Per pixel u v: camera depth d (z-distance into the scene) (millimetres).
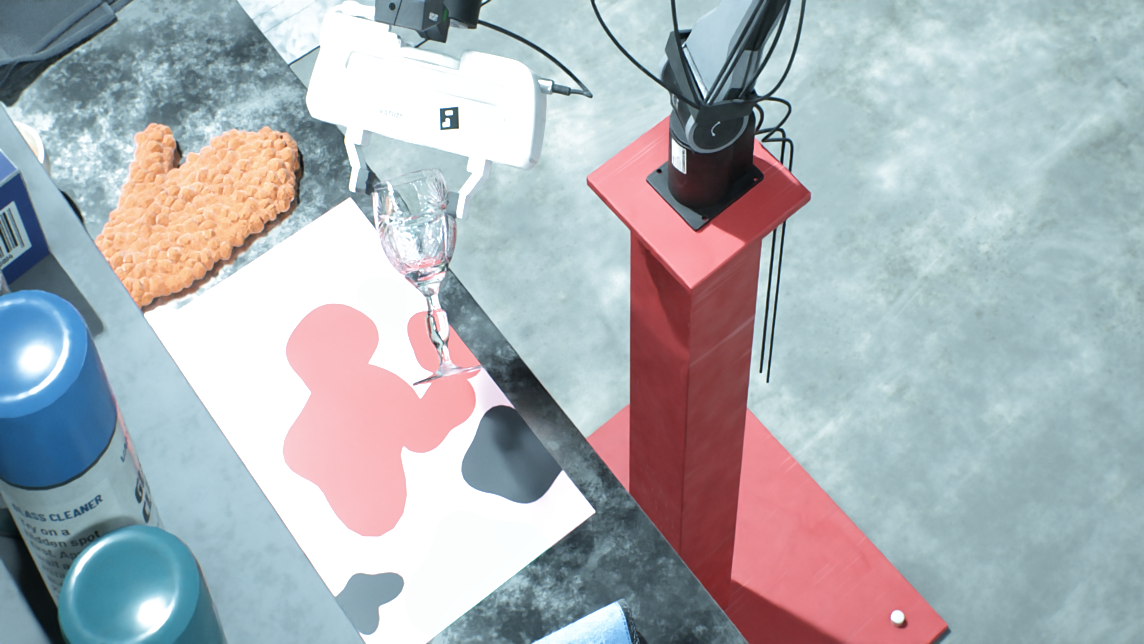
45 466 810
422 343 1690
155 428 1056
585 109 2989
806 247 2841
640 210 1832
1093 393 2700
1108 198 2885
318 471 1620
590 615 1507
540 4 3110
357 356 1683
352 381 1669
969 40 3059
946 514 2598
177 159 1805
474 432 1640
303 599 999
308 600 999
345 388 1665
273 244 1750
